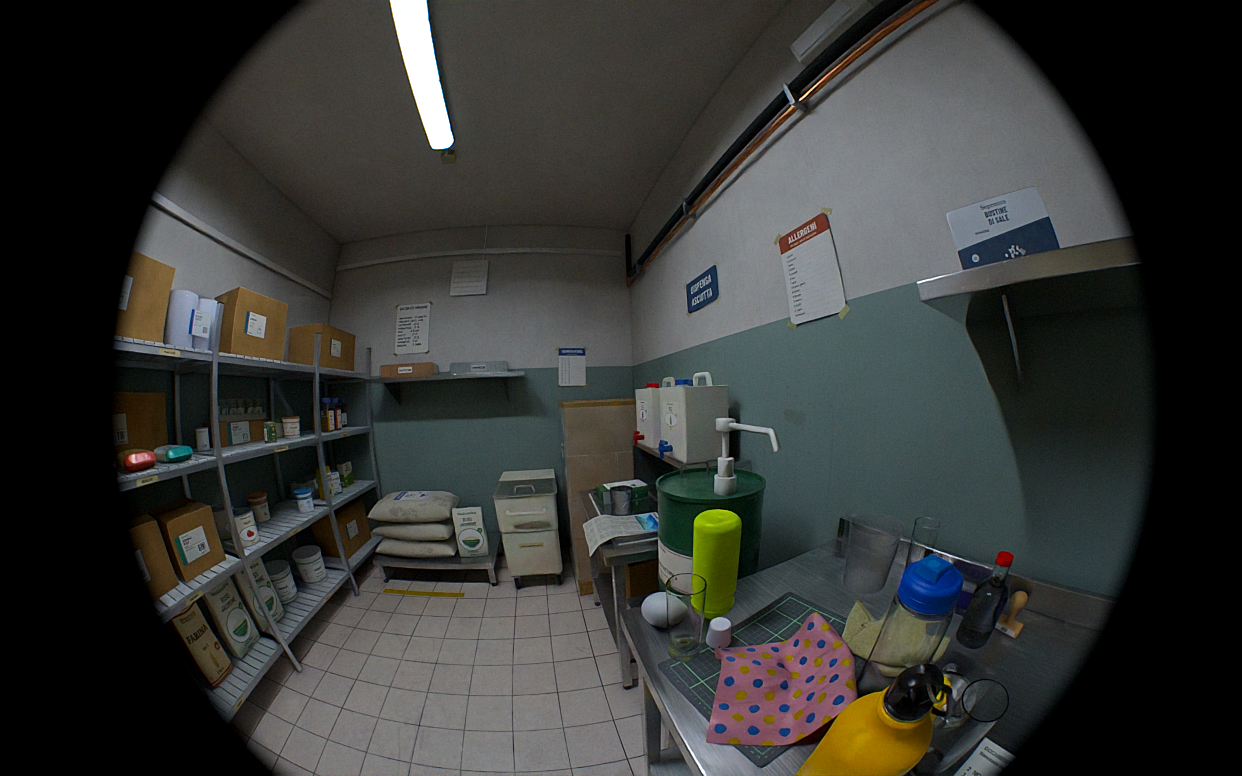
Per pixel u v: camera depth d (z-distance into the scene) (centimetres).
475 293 209.3
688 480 83.0
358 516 158.4
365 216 148.8
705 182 112.4
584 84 91.4
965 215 20.7
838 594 42.6
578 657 112.9
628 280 243.3
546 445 229.8
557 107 104.6
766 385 98.6
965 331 35.5
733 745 18.1
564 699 85.5
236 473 69.7
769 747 16.6
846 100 43.7
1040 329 19.8
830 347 71.3
